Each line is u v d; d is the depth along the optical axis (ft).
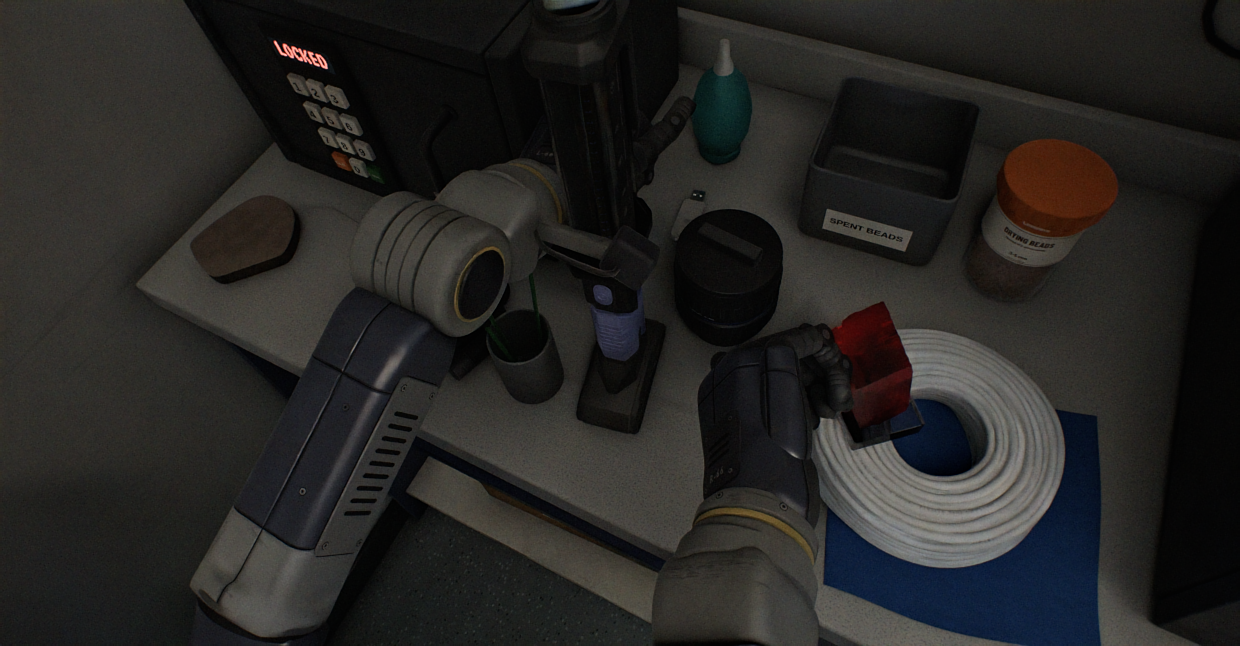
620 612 4.194
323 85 1.990
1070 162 1.757
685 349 2.021
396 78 1.842
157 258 2.428
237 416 3.012
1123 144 2.102
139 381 2.530
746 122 2.229
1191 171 2.070
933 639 1.580
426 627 4.241
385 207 1.282
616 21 1.065
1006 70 2.202
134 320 2.431
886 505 1.559
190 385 2.737
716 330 1.872
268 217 2.346
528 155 1.593
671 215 2.280
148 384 2.568
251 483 1.219
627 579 3.917
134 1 2.078
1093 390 1.851
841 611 1.627
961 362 1.720
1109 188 1.705
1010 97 2.157
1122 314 1.959
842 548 1.697
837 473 1.604
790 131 2.428
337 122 2.088
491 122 1.799
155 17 2.146
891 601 1.626
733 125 2.204
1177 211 2.122
